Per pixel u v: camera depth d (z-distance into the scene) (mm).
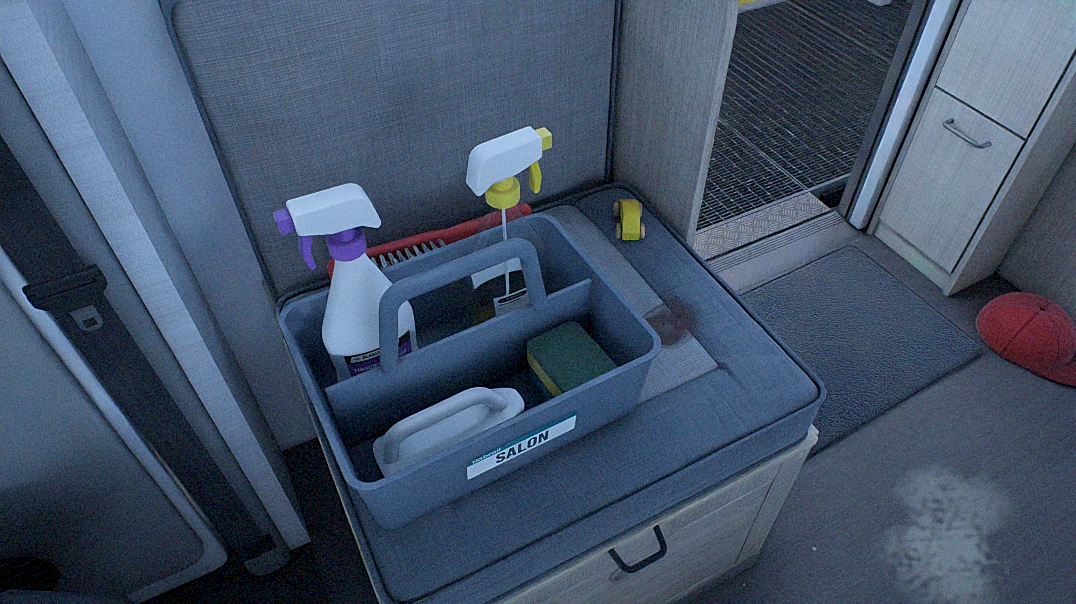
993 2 1289
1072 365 1452
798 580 1180
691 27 837
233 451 991
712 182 1901
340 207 628
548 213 1041
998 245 1558
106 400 845
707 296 922
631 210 972
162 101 840
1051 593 1159
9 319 702
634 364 703
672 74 903
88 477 886
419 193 965
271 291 968
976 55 1352
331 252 663
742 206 1848
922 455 1338
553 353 767
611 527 763
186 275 918
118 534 979
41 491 864
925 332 1532
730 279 1648
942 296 1615
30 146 593
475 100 914
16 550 908
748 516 1004
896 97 1534
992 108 1360
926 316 1563
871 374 1456
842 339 1520
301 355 738
